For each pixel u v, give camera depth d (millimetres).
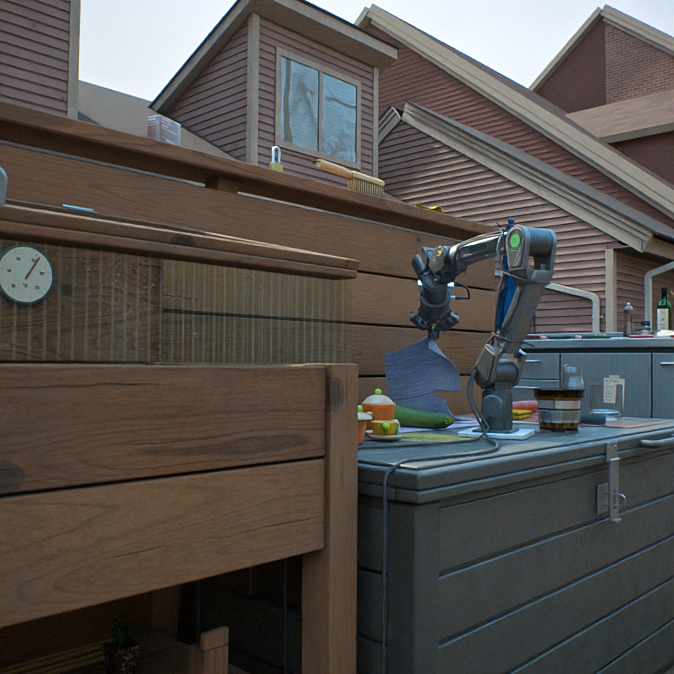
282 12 9287
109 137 1471
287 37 9568
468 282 2427
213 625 1432
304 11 9443
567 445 1447
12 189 1348
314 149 9891
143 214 1548
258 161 9176
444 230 2395
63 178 1420
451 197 11051
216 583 1429
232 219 1719
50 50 7239
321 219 1933
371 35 10373
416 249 2227
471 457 1210
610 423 1878
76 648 1291
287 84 9552
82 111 8180
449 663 1159
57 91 7289
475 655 1213
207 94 9741
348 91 10401
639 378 3175
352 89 10463
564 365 3376
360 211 2106
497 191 10520
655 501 1797
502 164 10437
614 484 1546
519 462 1281
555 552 1417
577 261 9662
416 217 2198
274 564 1345
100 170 1477
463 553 1192
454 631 1170
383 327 2107
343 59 10330
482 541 1233
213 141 9628
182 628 1488
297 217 1871
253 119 9107
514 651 1303
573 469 1431
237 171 1706
